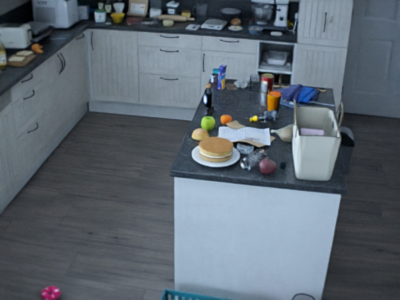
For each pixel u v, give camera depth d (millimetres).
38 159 4356
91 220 3752
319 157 2479
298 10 4721
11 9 4629
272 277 2814
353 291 3162
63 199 3973
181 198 2683
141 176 4304
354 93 5410
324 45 4636
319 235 2647
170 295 3114
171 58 4931
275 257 2752
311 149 2461
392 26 5037
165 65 4971
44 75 4149
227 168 2628
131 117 5285
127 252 3455
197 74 4959
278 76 5147
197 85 5008
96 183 4189
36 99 4052
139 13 5225
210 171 2598
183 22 5021
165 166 4456
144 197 4036
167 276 3262
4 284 3121
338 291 3163
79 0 5429
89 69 5117
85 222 3728
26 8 4882
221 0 5195
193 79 4988
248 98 3416
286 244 2704
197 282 2915
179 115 5256
